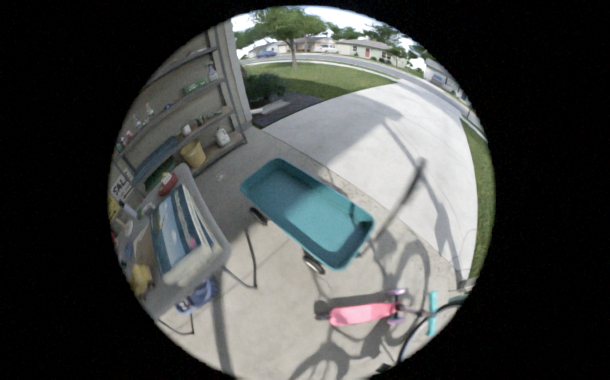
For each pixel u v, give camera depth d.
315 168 1.544
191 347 0.546
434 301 0.333
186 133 1.233
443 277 0.795
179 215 0.348
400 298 0.802
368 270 0.972
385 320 0.725
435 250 0.957
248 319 0.802
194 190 0.515
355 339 0.676
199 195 0.507
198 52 0.669
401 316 0.678
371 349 0.596
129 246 0.341
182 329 0.643
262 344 0.685
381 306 0.743
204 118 1.453
